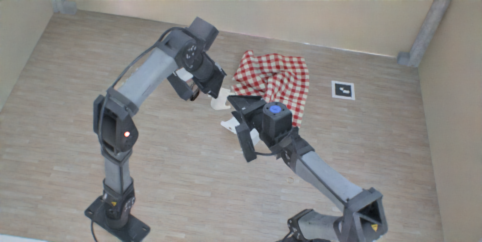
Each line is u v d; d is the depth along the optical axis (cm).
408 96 193.7
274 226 153.7
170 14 202.4
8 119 167.9
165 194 156.6
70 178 156.6
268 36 205.6
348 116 184.3
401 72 201.6
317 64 199.5
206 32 129.7
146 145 167.2
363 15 193.3
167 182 159.3
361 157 173.3
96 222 147.7
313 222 132.7
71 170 158.4
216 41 201.7
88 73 184.1
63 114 171.5
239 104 142.2
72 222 147.7
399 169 171.8
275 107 130.1
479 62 150.9
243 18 200.2
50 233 144.9
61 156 161.2
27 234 144.0
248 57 191.1
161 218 151.4
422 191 167.2
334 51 205.2
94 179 157.3
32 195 151.7
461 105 158.8
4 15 162.7
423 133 182.9
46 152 161.5
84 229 146.7
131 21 203.8
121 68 187.4
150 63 120.7
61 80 180.8
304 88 190.4
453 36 173.0
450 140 163.0
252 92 186.5
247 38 204.6
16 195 151.2
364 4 189.6
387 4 188.6
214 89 144.8
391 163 173.0
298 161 125.2
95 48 192.3
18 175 155.4
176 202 155.3
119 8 202.7
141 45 195.9
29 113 170.3
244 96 143.0
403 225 158.5
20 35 176.2
